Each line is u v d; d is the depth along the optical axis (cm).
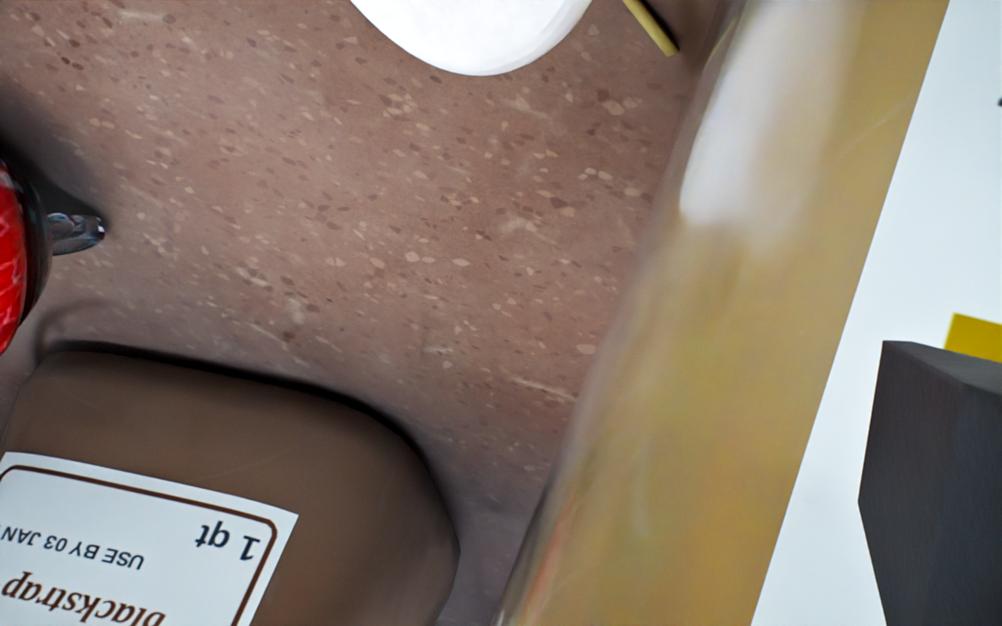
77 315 46.2
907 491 10.6
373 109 35.8
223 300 43.3
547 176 35.7
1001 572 9.4
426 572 46.7
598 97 33.4
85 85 38.2
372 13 28.3
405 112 35.5
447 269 39.3
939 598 10.0
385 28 28.3
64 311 46.2
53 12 36.6
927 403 10.3
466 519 48.2
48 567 43.3
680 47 31.7
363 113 36.0
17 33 37.6
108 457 44.7
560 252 37.5
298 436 44.1
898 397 10.9
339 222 39.2
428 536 46.3
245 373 45.8
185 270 42.8
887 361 11.1
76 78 38.1
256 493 43.6
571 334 39.8
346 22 34.0
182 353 46.0
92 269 44.1
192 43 36.0
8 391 50.8
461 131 35.4
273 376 45.5
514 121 34.7
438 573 47.3
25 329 47.6
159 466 44.3
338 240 39.8
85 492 44.2
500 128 35.0
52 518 44.0
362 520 43.9
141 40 36.4
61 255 44.1
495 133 35.2
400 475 44.7
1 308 38.8
